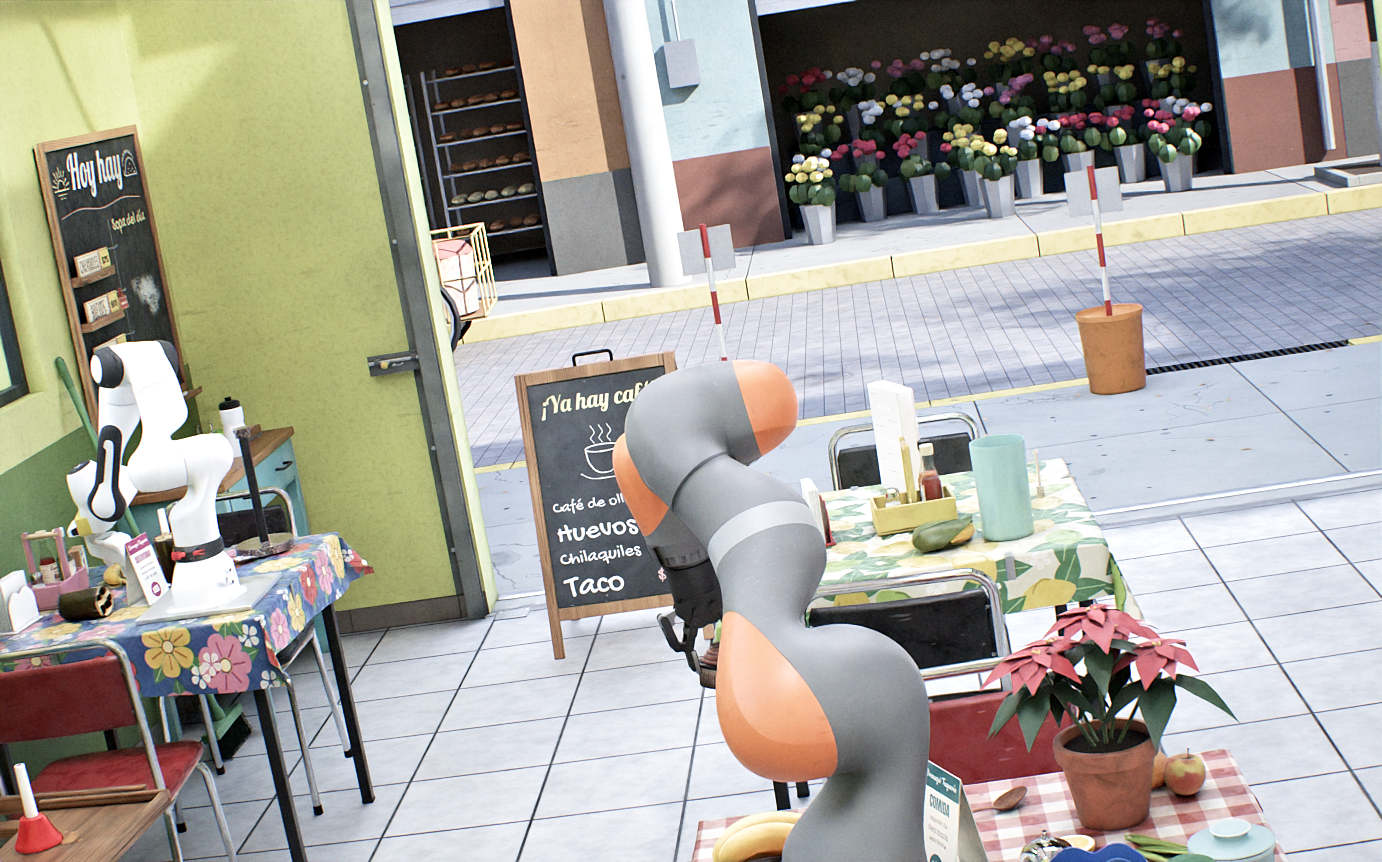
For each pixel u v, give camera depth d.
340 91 6.923
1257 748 4.903
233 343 7.141
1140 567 6.529
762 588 2.394
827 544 4.506
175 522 4.862
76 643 4.402
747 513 2.452
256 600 4.839
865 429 5.283
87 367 6.118
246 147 6.987
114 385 4.967
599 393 6.593
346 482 7.223
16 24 5.979
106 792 3.566
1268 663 5.465
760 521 2.444
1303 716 5.049
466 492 7.201
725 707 2.343
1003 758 3.306
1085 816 2.800
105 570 5.479
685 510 2.513
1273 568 6.275
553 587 6.600
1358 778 4.616
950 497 4.497
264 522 5.373
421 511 7.227
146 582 5.011
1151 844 2.685
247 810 5.668
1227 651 5.616
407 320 7.077
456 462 7.149
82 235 6.244
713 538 2.477
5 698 4.458
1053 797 2.935
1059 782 2.986
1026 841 2.801
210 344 7.148
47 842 3.378
